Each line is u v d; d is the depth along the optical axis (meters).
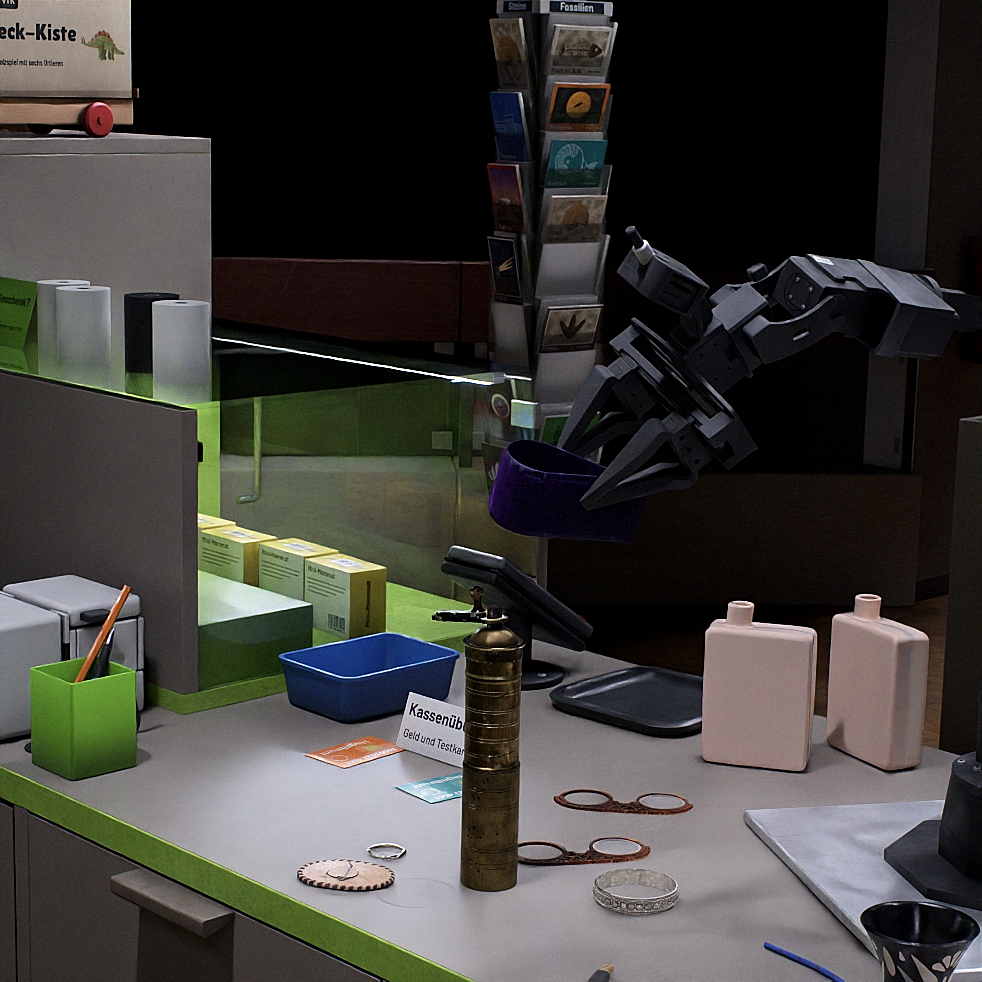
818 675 5.909
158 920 1.790
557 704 2.157
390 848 1.766
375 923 1.608
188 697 2.121
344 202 8.493
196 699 2.128
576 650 2.286
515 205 4.604
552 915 1.631
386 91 8.240
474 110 7.902
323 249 8.619
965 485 4.566
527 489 1.457
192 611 2.108
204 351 2.211
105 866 1.841
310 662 2.184
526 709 2.165
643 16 7.260
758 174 6.980
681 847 1.783
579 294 4.705
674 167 7.236
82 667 1.979
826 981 1.522
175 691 2.124
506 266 4.643
